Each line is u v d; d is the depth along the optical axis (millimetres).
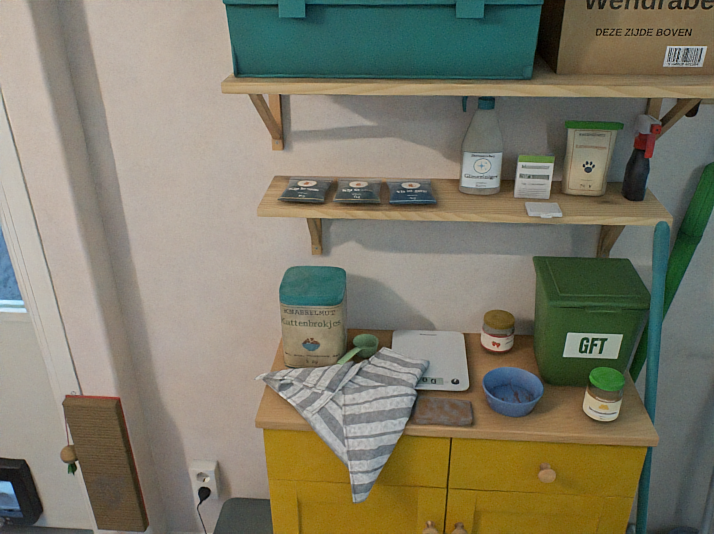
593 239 1491
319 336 1442
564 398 1393
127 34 1352
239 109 1409
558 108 1357
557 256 1518
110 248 1598
